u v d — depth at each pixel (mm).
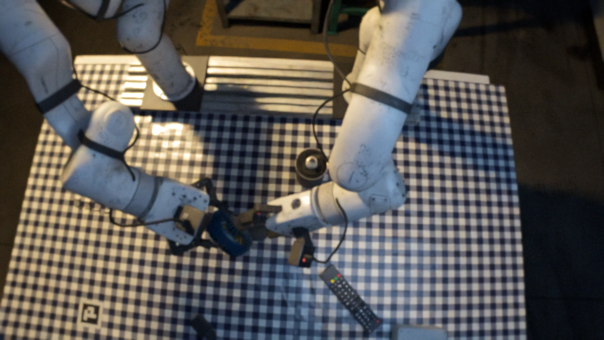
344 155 468
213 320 850
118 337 831
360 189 489
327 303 866
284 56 1915
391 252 903
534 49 1963
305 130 996
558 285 1574
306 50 1927
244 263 892
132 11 683
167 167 962
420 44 417
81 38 1955
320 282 881
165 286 872
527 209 1685
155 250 897
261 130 995
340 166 478
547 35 1997
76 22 1990
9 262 1580
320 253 901
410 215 930
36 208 922
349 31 1967
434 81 1045
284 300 867
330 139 989
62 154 970
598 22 1880
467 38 1972
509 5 2056
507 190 951
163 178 571
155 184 570
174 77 894
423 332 803
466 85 1044
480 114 1017
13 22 420
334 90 980
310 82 993
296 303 865
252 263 892
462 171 966
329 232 917
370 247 906
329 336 842
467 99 1030
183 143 982
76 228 909
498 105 1026
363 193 546
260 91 984
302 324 850
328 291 874
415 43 416
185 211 551
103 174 485
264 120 1003
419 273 887
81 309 848
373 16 689
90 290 863
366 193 544
